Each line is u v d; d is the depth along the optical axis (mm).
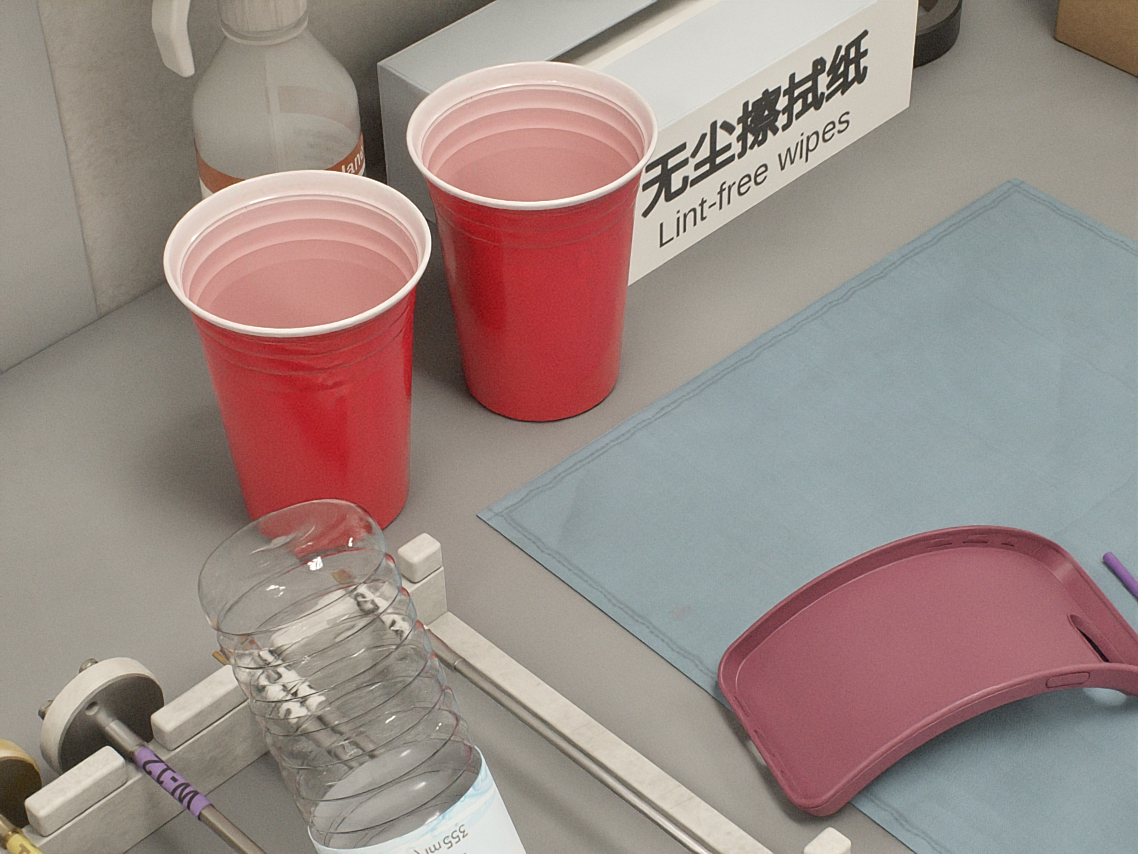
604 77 930
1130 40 1126
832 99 1071
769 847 796
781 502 920
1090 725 832
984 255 1033
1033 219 1052
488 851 698
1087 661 825
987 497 919
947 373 975
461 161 943
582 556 900
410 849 685
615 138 936
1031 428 949
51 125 948
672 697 847
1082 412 955
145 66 971
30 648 872
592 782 819
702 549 901
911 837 797
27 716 847
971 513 913
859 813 806
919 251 1036
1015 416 954
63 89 946
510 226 881
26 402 975
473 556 902
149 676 800
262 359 833
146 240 1018
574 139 949
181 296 831
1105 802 807
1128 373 972
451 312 1013
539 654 864
